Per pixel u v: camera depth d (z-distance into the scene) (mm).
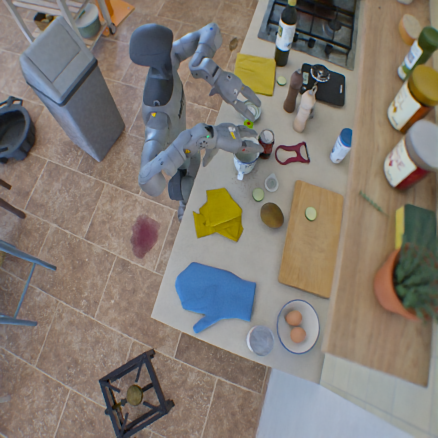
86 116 1708
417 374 393
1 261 1384
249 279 923
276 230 975
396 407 444
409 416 407
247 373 1650
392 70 581
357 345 406
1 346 1644
